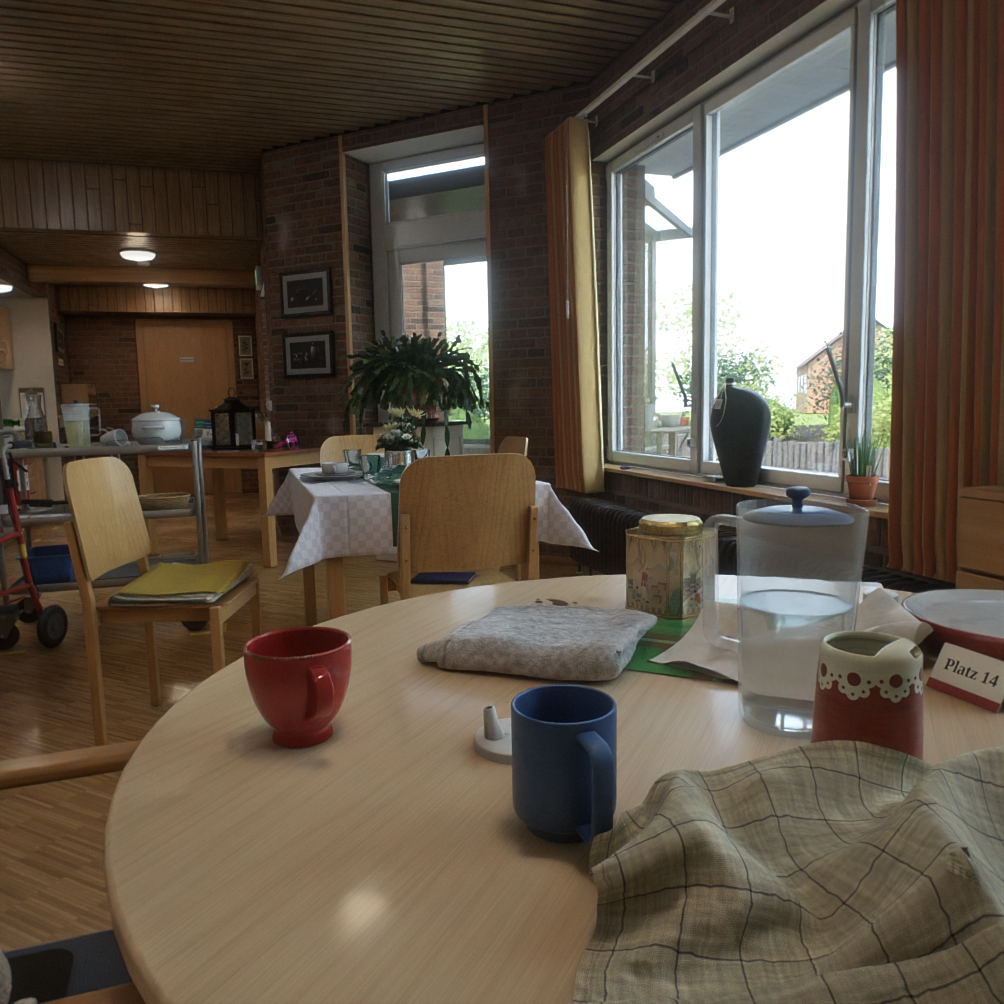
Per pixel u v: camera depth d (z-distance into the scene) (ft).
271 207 18.614
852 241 9.251
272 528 16.452
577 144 14.049
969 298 6.741
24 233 19.248
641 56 13.011
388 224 18.397
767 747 2.306
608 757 1.686
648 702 2.672
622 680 2.888
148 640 8.795
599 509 13.868
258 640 2.471
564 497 16.166
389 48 13.271
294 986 1.383
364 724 2.533
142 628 12.103
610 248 15.108
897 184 7.325
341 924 1.550
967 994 1.258
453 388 16.282
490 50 13.429
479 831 1.884
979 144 6.497
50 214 18.840
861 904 1.496
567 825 1.783
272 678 2.264
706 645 3.149
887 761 1.907
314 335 18.392
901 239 7.382
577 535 8.850
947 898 1.348
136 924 1.556
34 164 18.609
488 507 7.606
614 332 15.294
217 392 30.537
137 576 11.621
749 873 1.491
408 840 1.850
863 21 8.861
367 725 2.524
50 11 11.686
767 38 10.011
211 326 30.139
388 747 2.359
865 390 9.323
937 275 7.058
